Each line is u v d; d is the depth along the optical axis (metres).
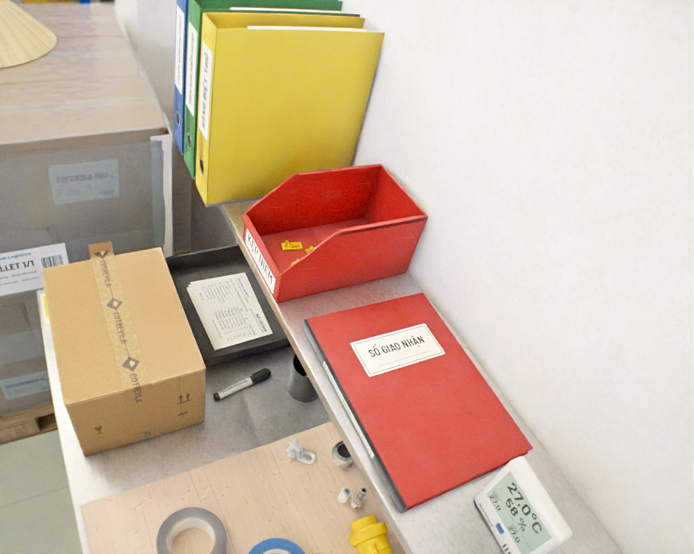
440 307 0.865
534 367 0.703
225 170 0.878
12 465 1.665
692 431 0.511
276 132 0.873
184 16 0.828
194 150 0.918
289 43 0.767
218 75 0.749
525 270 0.685
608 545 0.605
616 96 0.519
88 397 0.836
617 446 0.600
